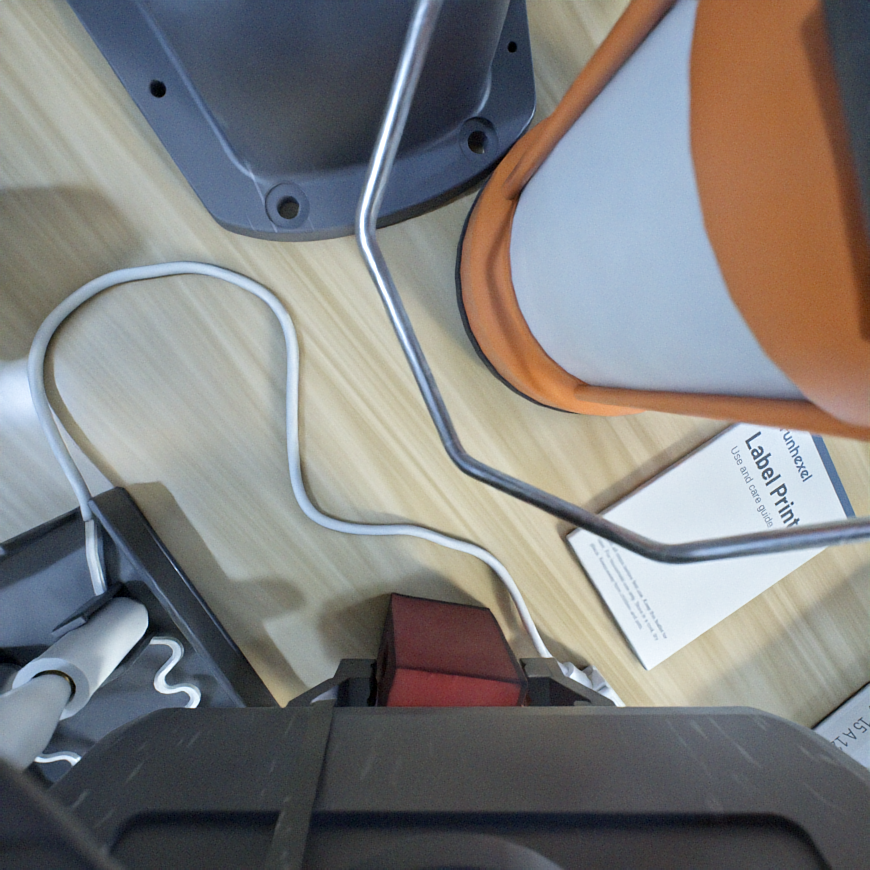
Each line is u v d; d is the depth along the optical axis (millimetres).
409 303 177
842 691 239
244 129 130
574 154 91
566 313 109
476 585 199
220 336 169
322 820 91
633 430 199
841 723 230
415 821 90
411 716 121
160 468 173
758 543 83
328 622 191
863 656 237
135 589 173
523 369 153
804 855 82
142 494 173
